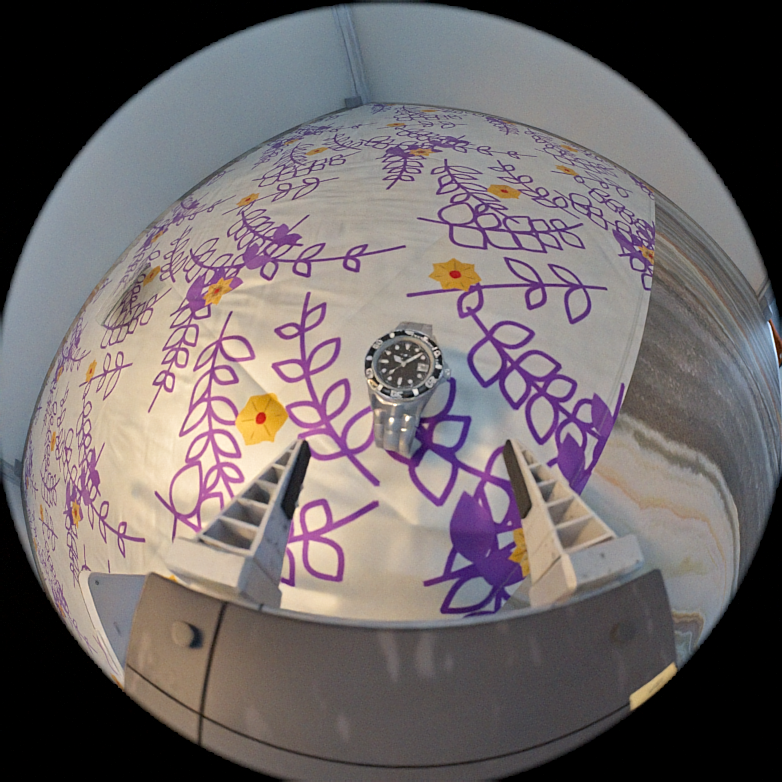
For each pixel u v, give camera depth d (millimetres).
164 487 190
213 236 319
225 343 235
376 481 177
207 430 204
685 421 157
